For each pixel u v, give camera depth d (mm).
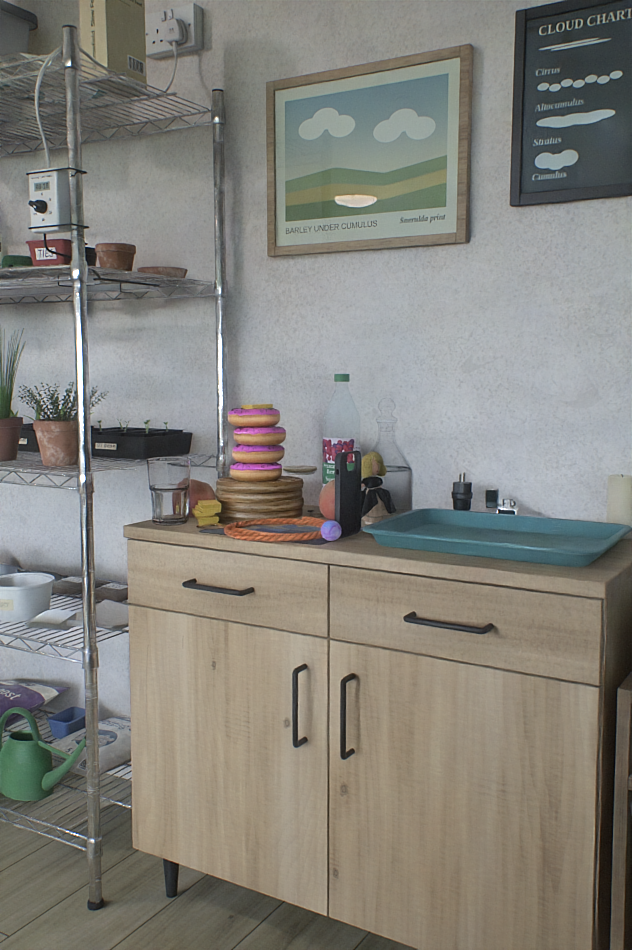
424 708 1475
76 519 2419
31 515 2504
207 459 2133
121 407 2300
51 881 1932
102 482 2359
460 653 1433
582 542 1577
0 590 1959
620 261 1657
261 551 1603
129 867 1982
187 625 1711
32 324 2429
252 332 2077
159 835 1800
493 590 1395
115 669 2401
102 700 2436
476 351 1811
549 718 1371
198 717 1720
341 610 1537
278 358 2049
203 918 1802
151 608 1754
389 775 1521
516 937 1434
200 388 2168
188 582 1670
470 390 1826
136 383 2267
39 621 1951
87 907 1838
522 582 1366
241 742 1673
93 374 2337
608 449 1701
